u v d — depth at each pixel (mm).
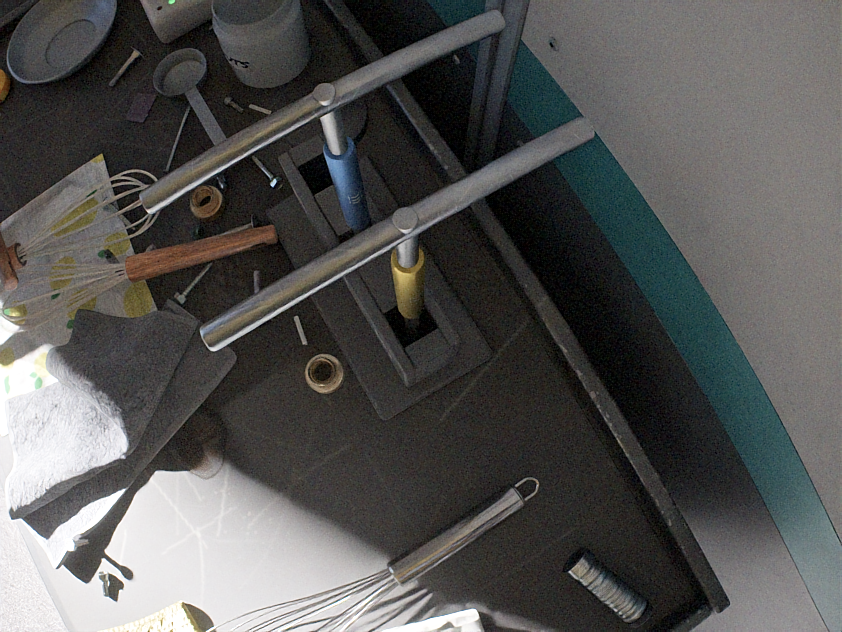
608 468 459
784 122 212
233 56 483
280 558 442
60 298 485
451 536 421
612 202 397
